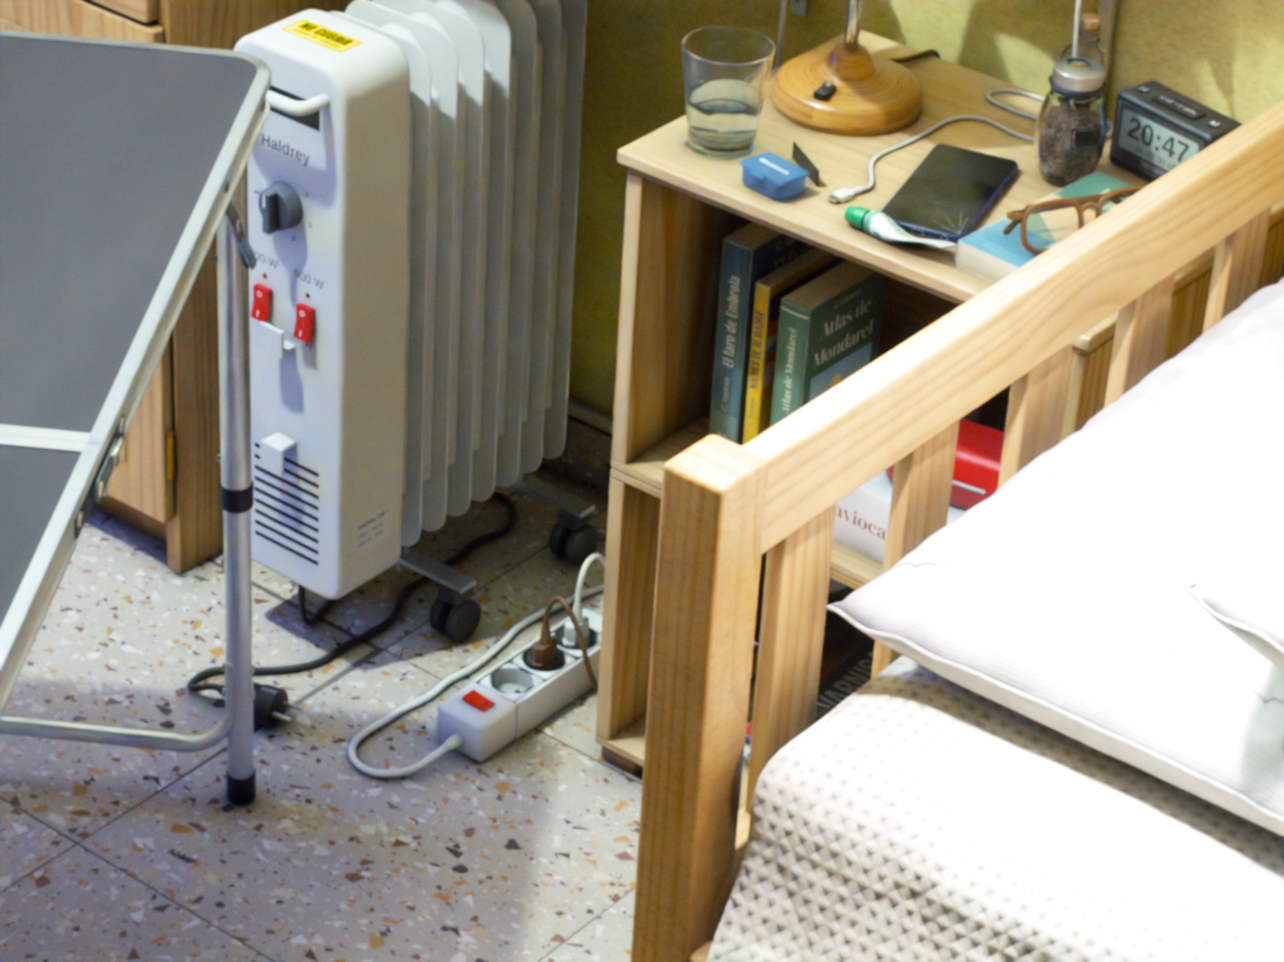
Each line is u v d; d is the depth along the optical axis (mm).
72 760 3040
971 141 2792
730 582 2019
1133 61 2861
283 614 3252
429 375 3138
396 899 2894
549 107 3113
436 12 3004
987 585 2102
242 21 3073
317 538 3105
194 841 2948
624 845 2973
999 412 3004
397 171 2949
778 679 2158
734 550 2009
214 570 3311
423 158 2982
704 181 2707
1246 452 2249
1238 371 2319
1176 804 2065
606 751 3072
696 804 2092
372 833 2970
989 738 2113
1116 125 2746
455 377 3172
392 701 3140
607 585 2970
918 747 2099
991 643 2087
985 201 2680
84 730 2975
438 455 3179
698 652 2036
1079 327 2311
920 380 2150
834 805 2075
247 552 2853
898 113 2795
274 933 2848
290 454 3082
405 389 3114
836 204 2683
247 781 2980
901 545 2232
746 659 2072
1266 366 2324
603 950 2850
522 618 3266
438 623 3218
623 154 2746
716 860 2139
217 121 2563
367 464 3074
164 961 2810
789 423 2068
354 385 3014
